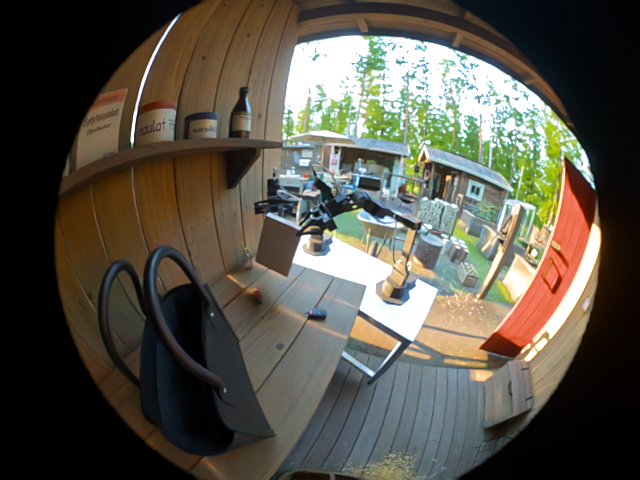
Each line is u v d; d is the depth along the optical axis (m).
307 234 0.495
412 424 0.561
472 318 1.417
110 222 0.166
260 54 0.355
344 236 3.124
